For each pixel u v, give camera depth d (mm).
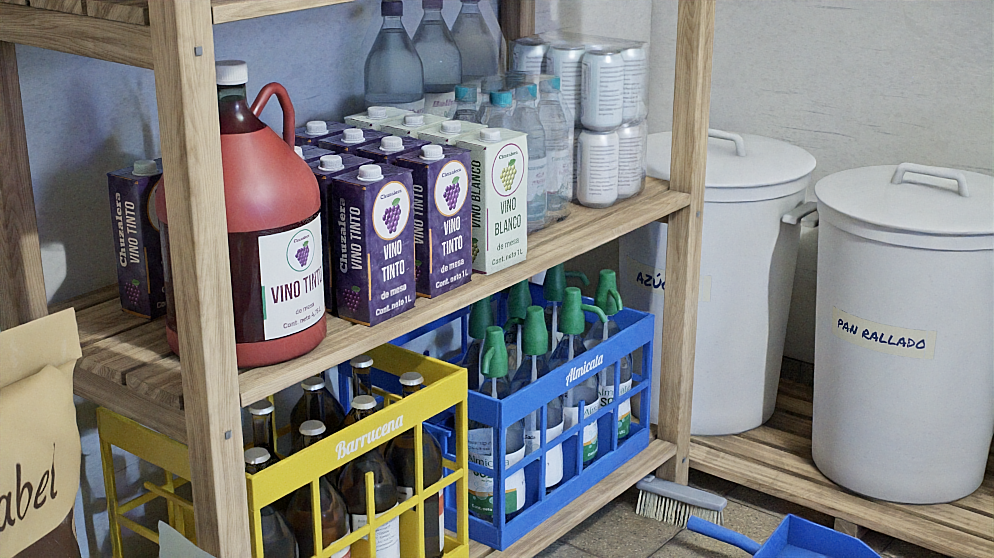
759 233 2312
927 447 2180
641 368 2478
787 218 2305
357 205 1562
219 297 1377
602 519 2301
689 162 2135
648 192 2156
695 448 2422
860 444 2224
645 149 2435
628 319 2242
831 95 2502
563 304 2101
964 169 2380
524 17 2275
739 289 2346
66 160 1669
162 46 1281
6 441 1242
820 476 2323
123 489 1861
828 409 2269
